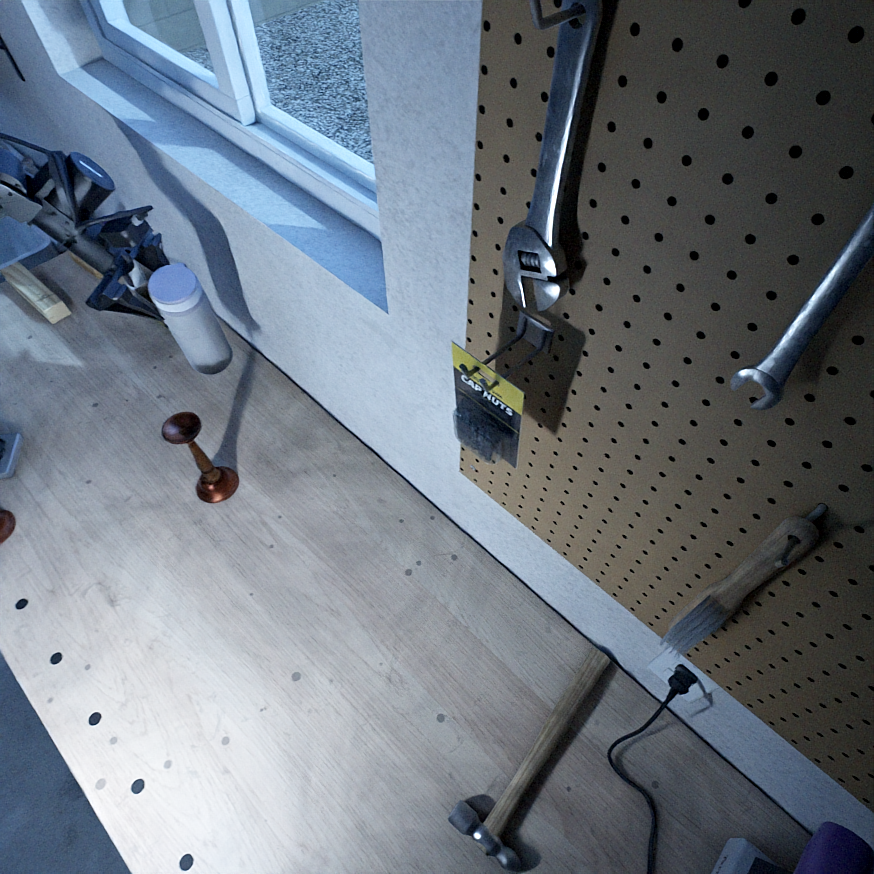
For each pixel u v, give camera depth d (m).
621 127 0.344
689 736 0.833
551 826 0.772
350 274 0.783
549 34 0.341
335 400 1.089
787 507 0.431
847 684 0.503
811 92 0.269
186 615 0.926
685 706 0.814
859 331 0.318
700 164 0.325
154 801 0.786
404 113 0.501
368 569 0.971
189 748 0.821
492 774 0.805
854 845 0.581
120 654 0.892
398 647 0.900
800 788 0.723
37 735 1.637
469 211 0.518
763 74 0.278
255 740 0.827
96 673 0.877
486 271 0.513
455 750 0.822
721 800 0.790
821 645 0.497
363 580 0.960
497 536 0.928
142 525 1.013
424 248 0.599
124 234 0.782
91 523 1.015
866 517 0.387
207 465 0.990
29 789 1.564
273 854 0.754
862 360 0.327
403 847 0.759
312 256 0.803
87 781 0.798
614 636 0.842
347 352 0.909
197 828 0.769
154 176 1.053
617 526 0.612
